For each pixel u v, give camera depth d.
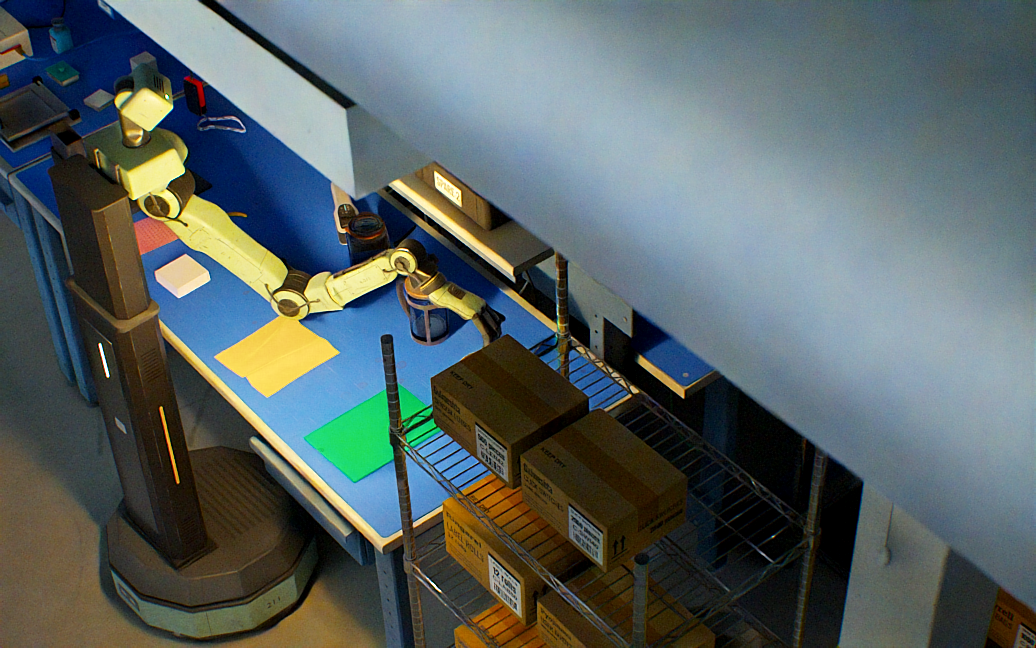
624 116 0.861
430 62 0.972
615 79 0.859
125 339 4.400
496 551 3.793
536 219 0.987
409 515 3.906
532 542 3.803
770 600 5.034
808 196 0.780
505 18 0.912
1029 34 0.704
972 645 3.327
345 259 4.834
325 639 5.055
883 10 0.751
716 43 0.806
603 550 3.378
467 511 3.881
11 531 5.440
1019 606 4.527
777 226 0.800
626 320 4.255
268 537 5.005
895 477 0.820
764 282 0.816
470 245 4.007
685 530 5.250
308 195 5.050
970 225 0.713
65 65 5.589
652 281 0.910
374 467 4.260
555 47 0.887
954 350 0.736
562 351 3.925
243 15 1.181
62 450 5.681
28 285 6.293
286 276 4.514
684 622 3.316
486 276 4.744
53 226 5.081
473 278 4.739
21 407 5.840
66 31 5.641
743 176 0.808
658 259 0.886
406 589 4.277
